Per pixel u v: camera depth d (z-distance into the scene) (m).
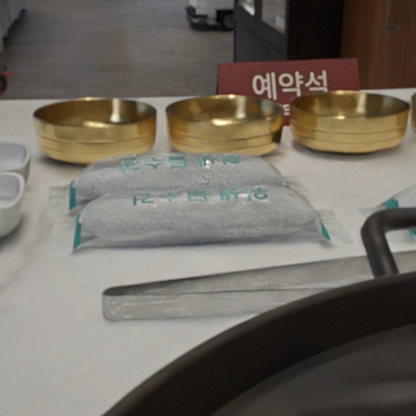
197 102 0.625
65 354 0.329
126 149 0.555
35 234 0.449
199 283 0.369
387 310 0.257
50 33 5.522
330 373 0.237
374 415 0.217
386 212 0.292
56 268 0.407
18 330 0.348
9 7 4.871
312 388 0.230
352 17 2.642
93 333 0.345
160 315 0.354
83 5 7.054
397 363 0.241
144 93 3.792
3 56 3.665
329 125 0.570
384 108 0.630
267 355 0.234
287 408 0.222
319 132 0.576
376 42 2.421
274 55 3.030
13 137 0.638
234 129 0.552
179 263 0.412
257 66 0.673
